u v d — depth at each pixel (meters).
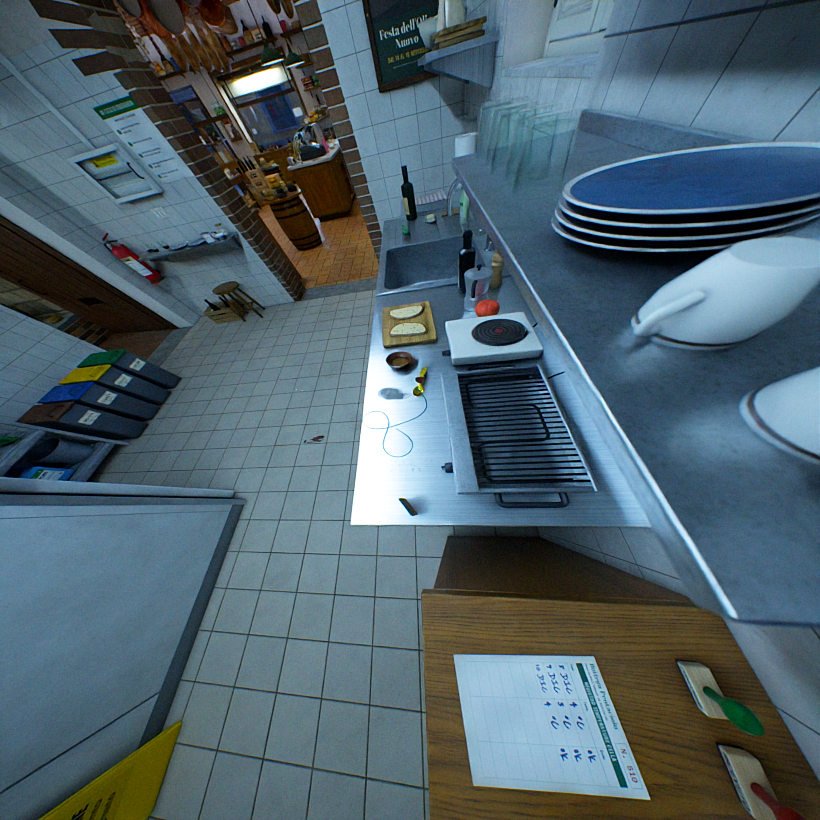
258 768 0.899
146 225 2.166
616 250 0.234
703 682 0.321
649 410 0.137
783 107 0.242
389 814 0.795
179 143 1.681
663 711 0.325
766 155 0.203
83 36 1.291
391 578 1.169
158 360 2.747
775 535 0.098
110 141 1.665
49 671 0.758
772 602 0.088
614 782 0.301
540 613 0.401
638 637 0.367
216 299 2.950
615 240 0.215
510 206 0.341
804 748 0.290
